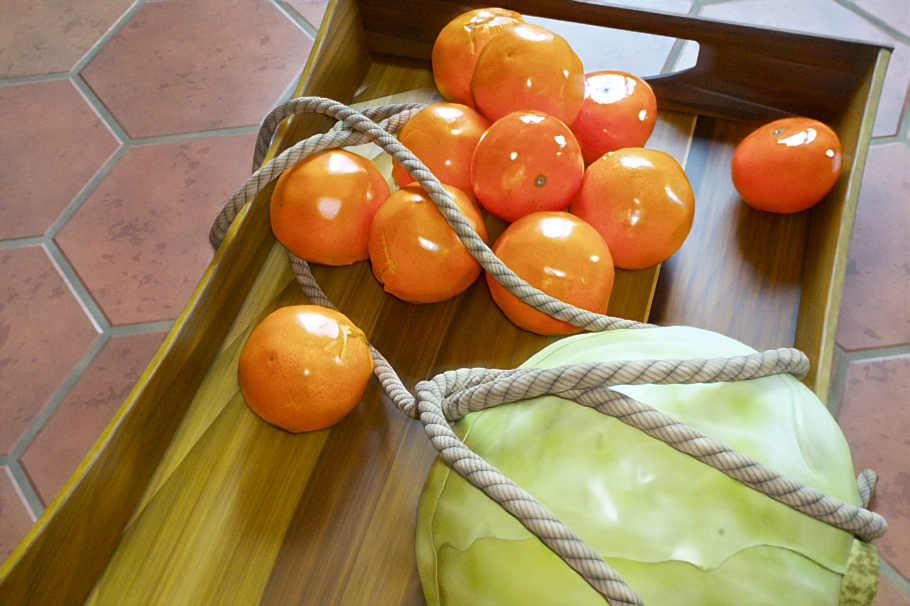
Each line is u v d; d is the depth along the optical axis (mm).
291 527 529
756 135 618
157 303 636
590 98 640
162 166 707
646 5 783
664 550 359
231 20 798
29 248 668
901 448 553
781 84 668
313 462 551
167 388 561
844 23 760
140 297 640
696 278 611
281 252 639
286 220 590
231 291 607
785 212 614
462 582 388
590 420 375
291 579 512
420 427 560
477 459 381
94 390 601
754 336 584
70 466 571
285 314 529
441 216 563
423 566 415
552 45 598
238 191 591
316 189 581
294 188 587
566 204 589
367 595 505
